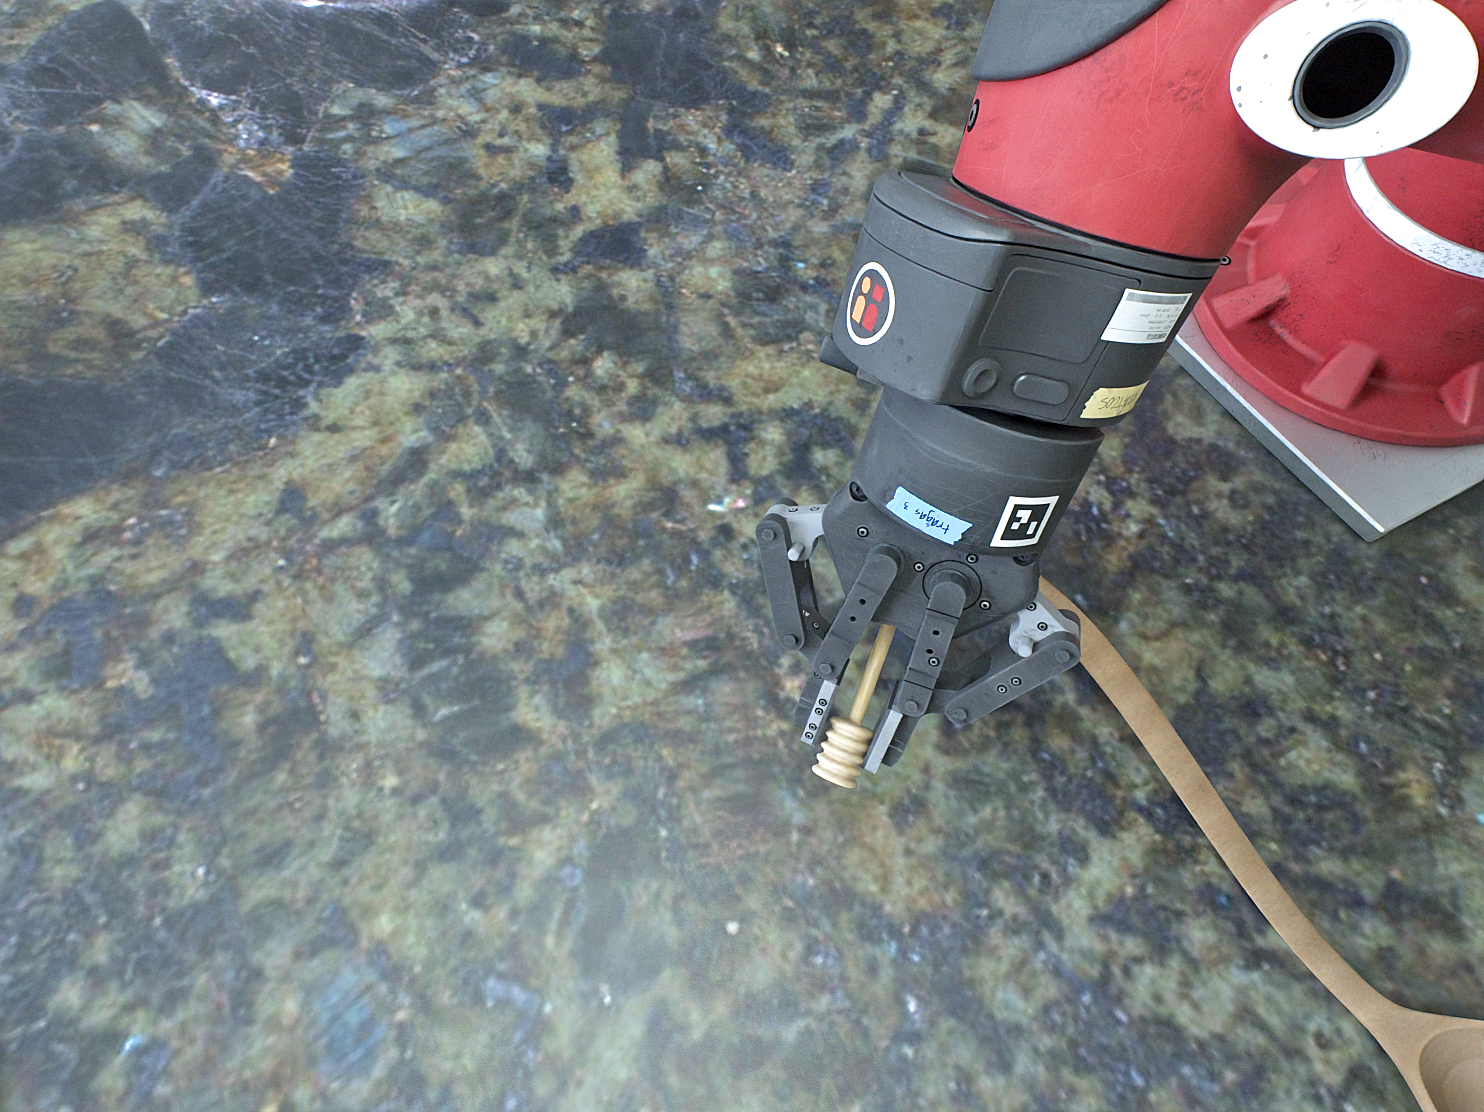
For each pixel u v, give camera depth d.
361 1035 0.396
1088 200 0.244
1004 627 0.483
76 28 0.665
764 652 0.474
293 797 0.438
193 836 0.430
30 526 0.498
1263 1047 0.402
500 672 0.466
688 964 0.408
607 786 0.441
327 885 0.421
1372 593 0.497
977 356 0.258
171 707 0.456
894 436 0.303
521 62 0.672
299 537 0.499
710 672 0.468
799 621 0.365
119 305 0.564
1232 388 0.538
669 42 0.686
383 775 0.443
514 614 0.481
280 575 0.488
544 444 0.529
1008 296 0.249
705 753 0.449
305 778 0.442
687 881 0.423
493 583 0.488
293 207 0.604
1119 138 0.236
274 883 0.421
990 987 0.408
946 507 0.297
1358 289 0.501
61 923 0.415
